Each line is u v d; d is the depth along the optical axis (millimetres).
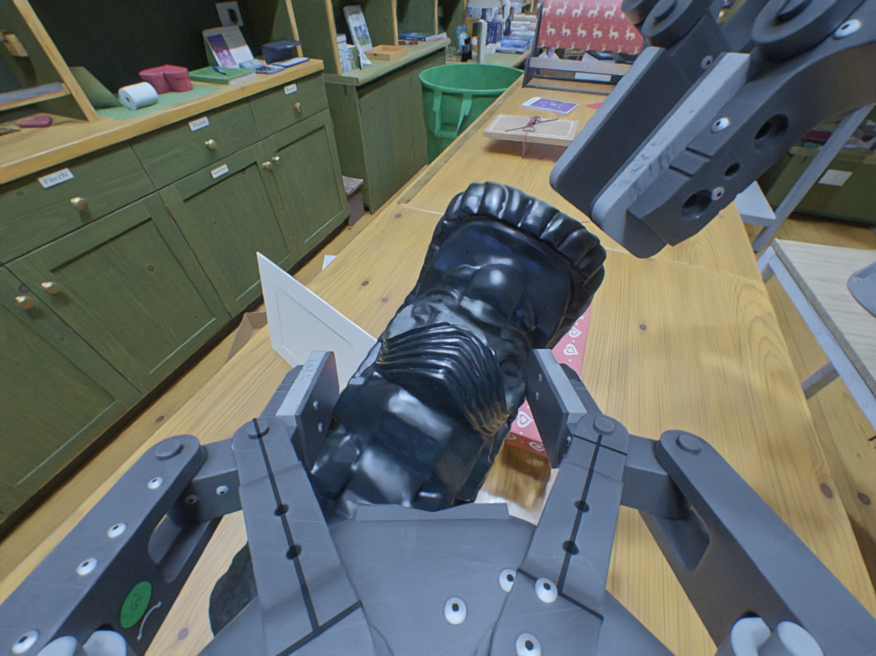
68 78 988
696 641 250
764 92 64
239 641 53
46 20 1077
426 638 53
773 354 429
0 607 56
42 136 979
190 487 83
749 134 67
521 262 133
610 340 443
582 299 134
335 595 51
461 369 108
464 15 3151
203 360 1580
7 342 953
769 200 2406
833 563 282
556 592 51
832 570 279
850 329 620
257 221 1611
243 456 83
